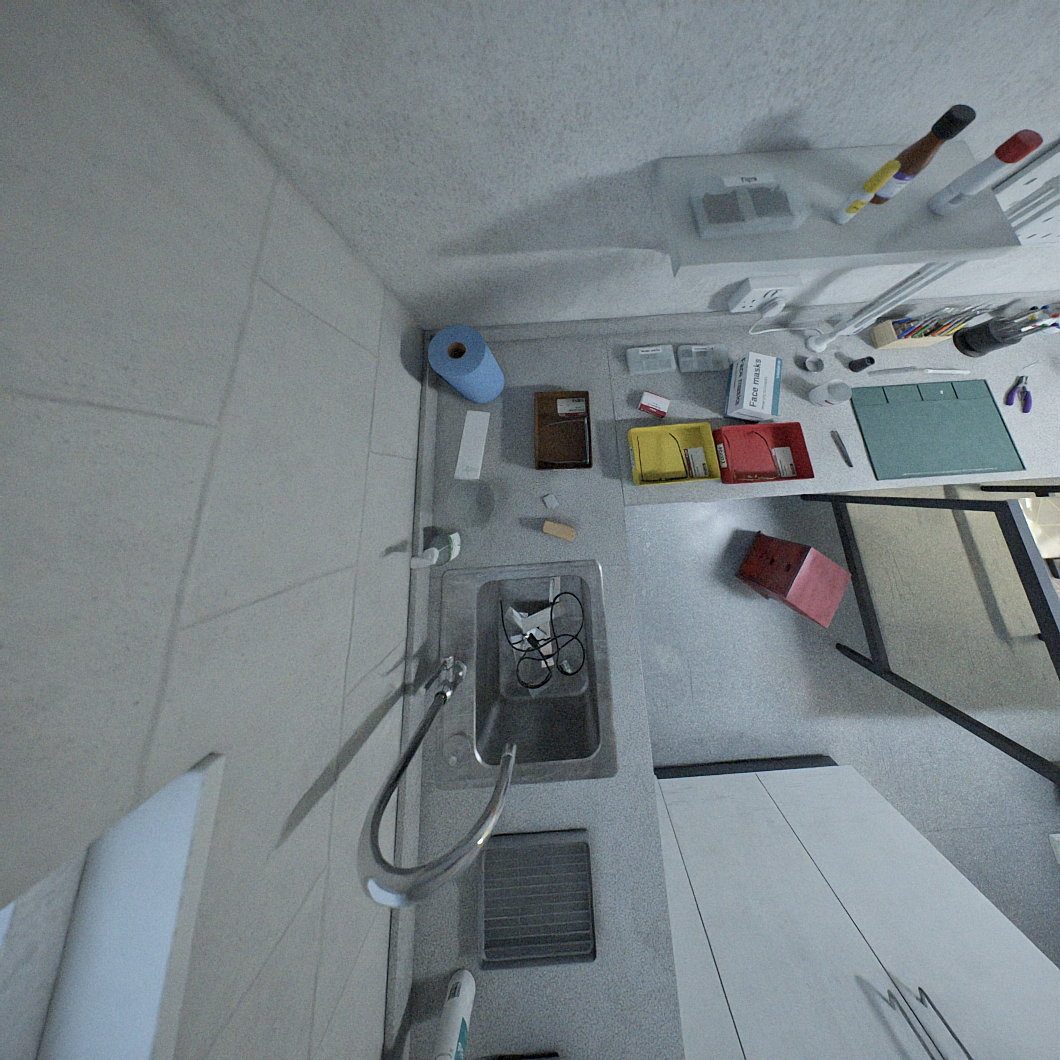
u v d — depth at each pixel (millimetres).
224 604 286
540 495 714
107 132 230
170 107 270
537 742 630
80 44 219
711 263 349
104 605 213
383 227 468
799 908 817
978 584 1467
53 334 199
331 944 378
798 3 271
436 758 587
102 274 222
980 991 671
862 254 351
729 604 1454
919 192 373
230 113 321
